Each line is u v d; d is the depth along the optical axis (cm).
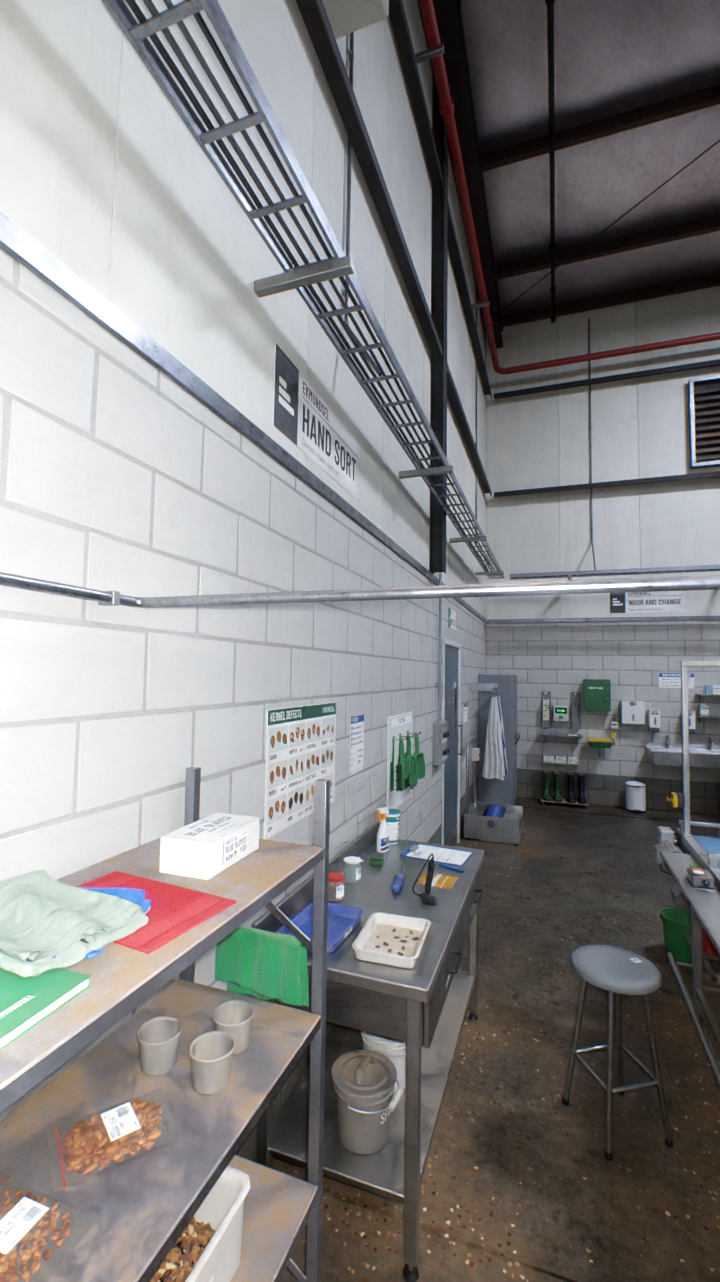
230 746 174.8
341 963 174.1
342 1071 185.3
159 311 143.6
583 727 777.3
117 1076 110.1
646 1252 166.7
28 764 107.2
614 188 635.6
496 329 814.3
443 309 465.3
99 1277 72.9
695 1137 209.8
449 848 291.8
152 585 141.0
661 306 775.6
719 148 585.9
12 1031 61.9
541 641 804.7
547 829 636.8
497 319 794.4
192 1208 84.2
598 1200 183.8
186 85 126.9
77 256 118.6
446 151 483.2
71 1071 111.1
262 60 195.3
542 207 666.6
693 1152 203.0
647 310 781.7
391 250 353.3
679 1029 275.6
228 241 174.5
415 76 389.2
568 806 751.3
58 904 88.9
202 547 161.2
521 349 841.5
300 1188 128.4
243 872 116.4
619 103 552.1
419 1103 162.5
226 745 172.6
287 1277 158.6
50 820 112.0
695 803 723.3
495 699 668.1
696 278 755.2
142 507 137.8
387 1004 170.1
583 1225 175.2
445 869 260.1
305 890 216.8
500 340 836.7
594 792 766.9
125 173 132.0
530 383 833.5
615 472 783.5
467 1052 257.1
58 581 114.2
